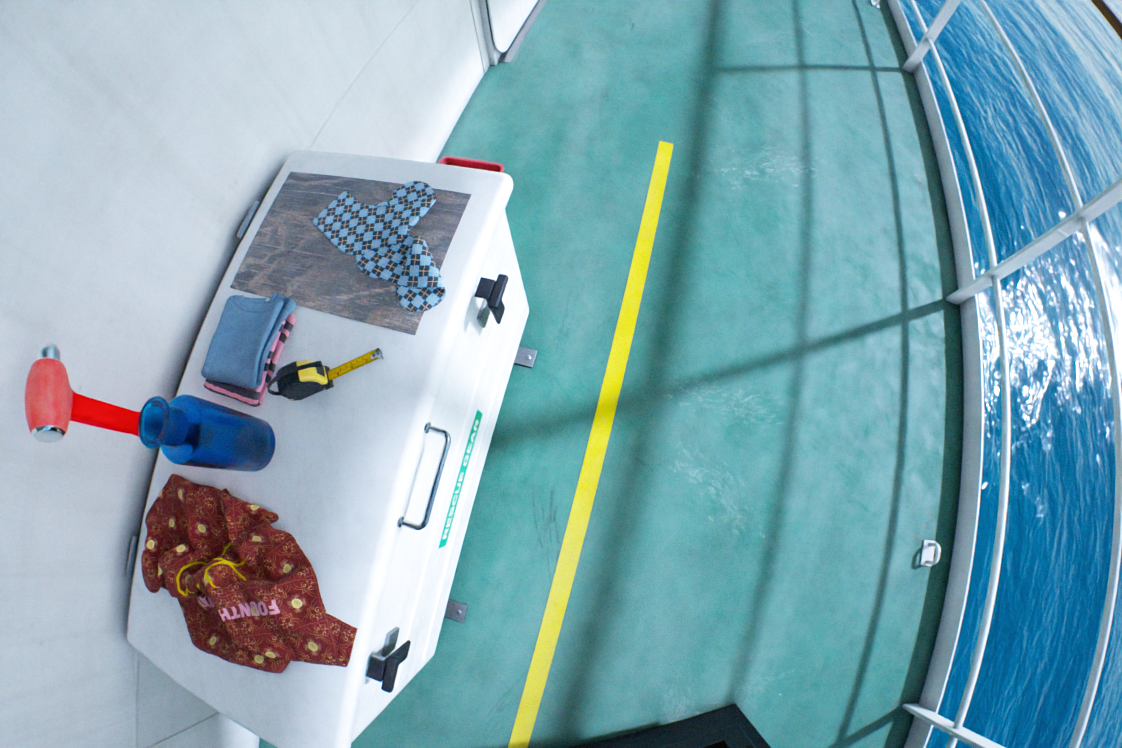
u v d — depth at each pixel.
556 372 1.249
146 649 0.477
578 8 1.735
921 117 1.605
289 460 0.583
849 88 1.627
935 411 1.218
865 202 1.438
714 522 1.136
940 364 1.263
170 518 0.537
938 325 1.303
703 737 0.835
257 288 0.659
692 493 1.158
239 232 0.686
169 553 0.493
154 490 0.559
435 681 1.007
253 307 0.638
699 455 1.187
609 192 1.419
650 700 0.999
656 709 0.991
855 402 1.227
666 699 0.999
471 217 0.694
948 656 0.928
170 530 0.533
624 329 1.284
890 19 1.863
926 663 0.990
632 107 1.536
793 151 1.494
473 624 1.056
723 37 1.690
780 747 0.943
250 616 0.480
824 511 1.139
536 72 1.593
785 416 1.216
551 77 1.583
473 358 0.814
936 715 0.837
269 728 0.462
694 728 0.918
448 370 0.695
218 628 0.497
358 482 0.577
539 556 1.111
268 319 0.615
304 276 0.665
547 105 1.535
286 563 0.538
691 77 1.596
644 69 1.604
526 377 1.245
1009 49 0.947
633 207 1.403
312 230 0.690
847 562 1.096
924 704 0.925
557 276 1.331
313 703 0.482
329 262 0.671
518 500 1.152
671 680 1.015
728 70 1.618
